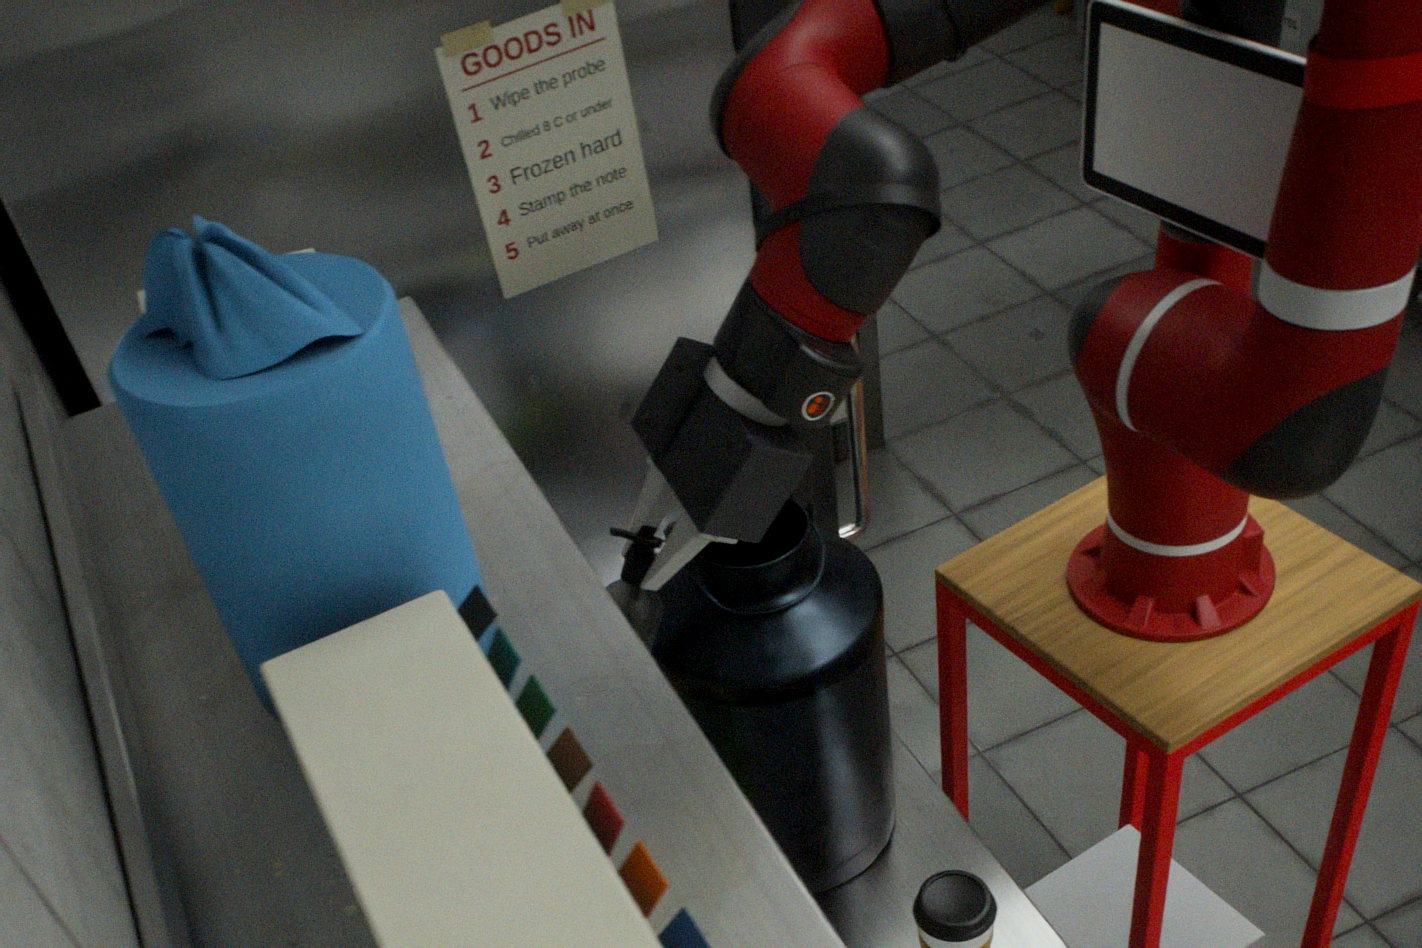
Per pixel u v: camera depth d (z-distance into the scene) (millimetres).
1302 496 1251
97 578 880
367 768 619
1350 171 1048
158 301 661
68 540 851
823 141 965
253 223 1198
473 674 648
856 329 1025
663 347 1413
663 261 1357
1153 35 1241
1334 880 1862
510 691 767
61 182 1125
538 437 1423
